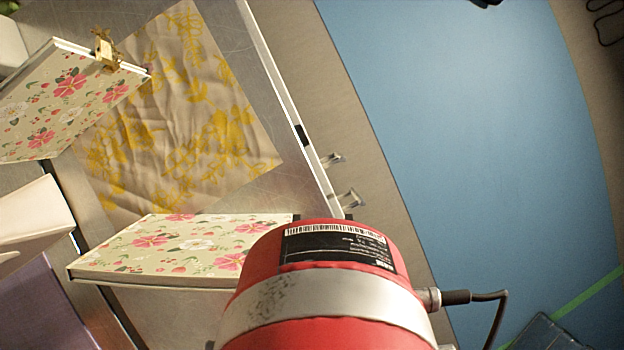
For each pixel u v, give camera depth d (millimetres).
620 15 1162
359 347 79
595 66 1183
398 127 1172
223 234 302
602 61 1182
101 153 359
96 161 360
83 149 358
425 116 1172
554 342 1111
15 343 380
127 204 368
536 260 1262
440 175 1199
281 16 1113
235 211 375
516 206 1228
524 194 1225
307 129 1162
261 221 345
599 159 1228
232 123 364
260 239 158
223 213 375
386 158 1183
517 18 1144
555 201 1236
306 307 91
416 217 1212
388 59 1144
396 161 1185
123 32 345
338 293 95
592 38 1168
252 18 546
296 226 153
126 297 382
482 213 1224
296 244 140
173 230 310
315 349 78
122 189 366
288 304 93
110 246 257
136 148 361
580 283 1294
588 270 1289
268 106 364
